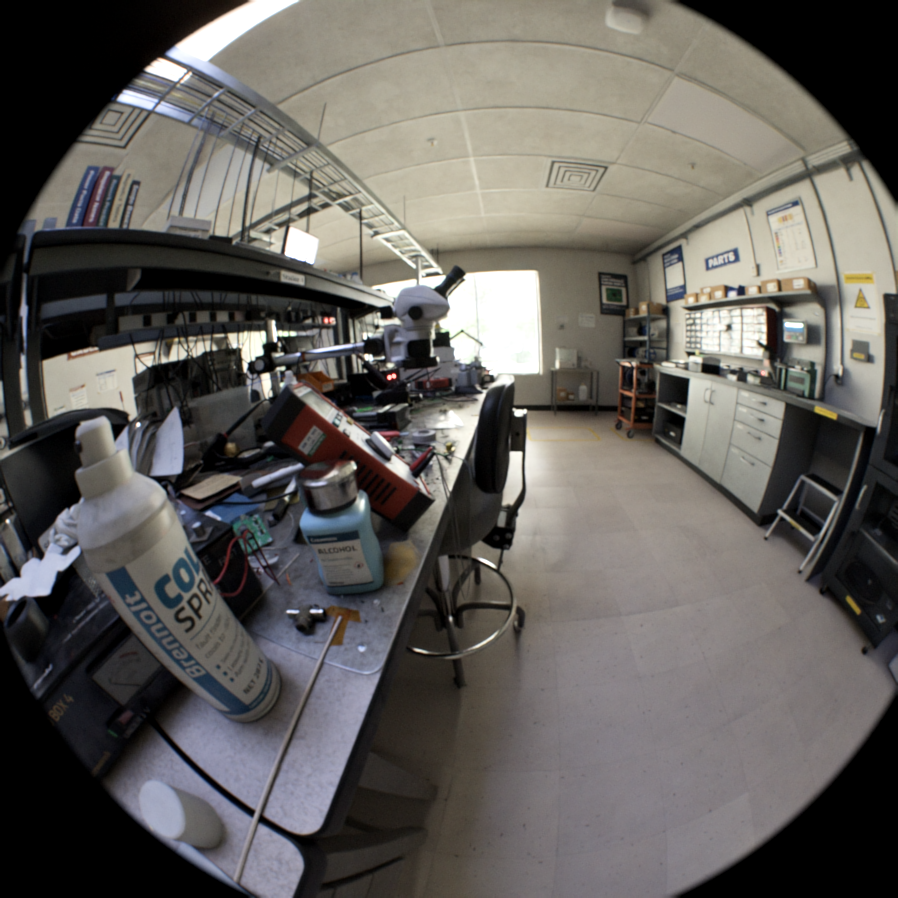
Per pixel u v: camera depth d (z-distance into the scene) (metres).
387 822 0.256
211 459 0.496
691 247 2.006
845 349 0.533
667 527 1.431
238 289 0.592
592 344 4.118
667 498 1.736
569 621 0.966
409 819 0.275
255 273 0.574
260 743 0.077
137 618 0.052
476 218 2.716
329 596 0.218
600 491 1.956
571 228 2.852
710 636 0.687
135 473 0.074
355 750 0.094
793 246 0.682
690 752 0.305
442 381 1.546
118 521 0.053
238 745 0.069
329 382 1.075
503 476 0.575
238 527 0.282
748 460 1.290
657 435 2.767
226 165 0.783
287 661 0.147
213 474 0.459
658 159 1.056
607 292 3.773
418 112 0.896
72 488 0.173
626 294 3.722
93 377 1.089
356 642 0.174
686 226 1.935
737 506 1.436
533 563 1.332
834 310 0.537
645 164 1.185
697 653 0.645
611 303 3.825
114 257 0.148
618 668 0.711
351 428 0.309
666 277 2.729
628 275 3.601
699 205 1.465
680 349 2.792
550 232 3.058
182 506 0.200
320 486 0.189
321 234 2.537
